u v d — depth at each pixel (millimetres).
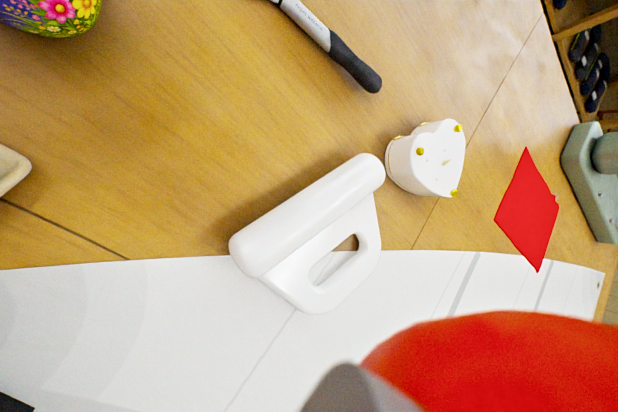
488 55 553
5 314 215
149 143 256
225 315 300
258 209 315
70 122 228
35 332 224
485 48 546
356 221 362
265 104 314
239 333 308
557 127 740
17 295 217
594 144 754
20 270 217
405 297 453
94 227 239
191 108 274
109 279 245
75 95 229
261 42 308
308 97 342
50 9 173
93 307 240
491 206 587
